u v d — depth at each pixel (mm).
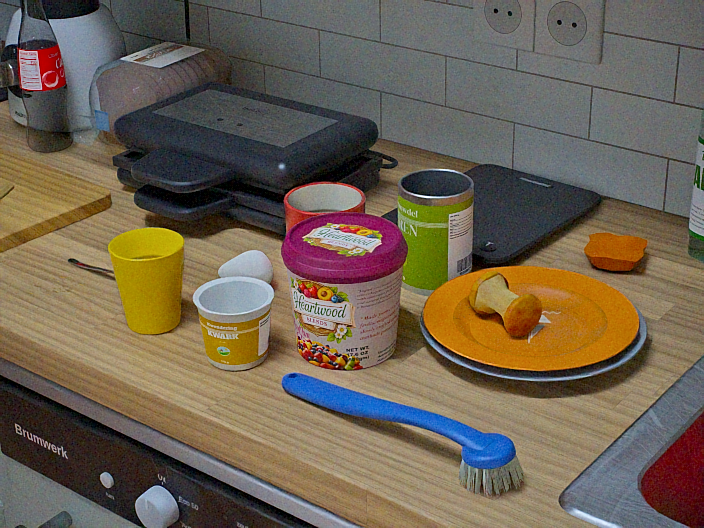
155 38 1902
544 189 1502
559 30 1471
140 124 1504
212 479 1199
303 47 1729
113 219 1492
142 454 1242
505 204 1466
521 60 1525
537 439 1080
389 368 1186
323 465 1053
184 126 1489
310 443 1081
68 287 1342
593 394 1141
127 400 1185
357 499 1035
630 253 1344
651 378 1163
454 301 1246
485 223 1422
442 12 1570
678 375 1167
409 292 1319
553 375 1134
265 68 1787
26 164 1600
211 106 1545
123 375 1184
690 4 1370
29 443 1364
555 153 1543
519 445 1073
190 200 1437
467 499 1009
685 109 1418
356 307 1148
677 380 1153
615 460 1047
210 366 1195
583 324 1224
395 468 1047
